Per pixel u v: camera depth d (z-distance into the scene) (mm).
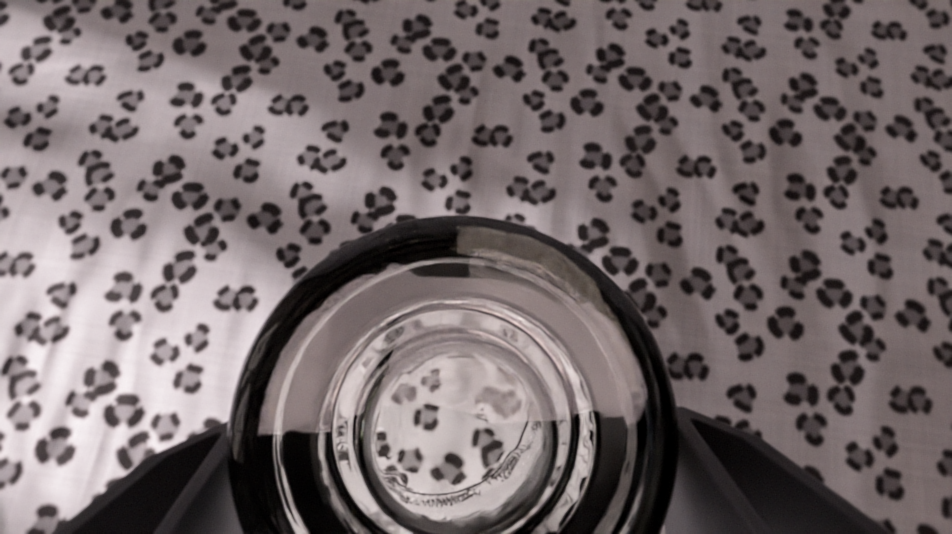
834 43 398
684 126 376
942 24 407
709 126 377
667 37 394
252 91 370
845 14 405
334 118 367
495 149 366
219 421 315
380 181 357
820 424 328
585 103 377
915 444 327
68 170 350
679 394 329
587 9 397
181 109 364
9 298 328
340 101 371
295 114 367
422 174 359
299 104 369
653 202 360
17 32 375
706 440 125
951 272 356
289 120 365
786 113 382
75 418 312
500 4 396
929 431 329
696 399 329
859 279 352
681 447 121
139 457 308
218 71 373
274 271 339
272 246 343
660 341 337
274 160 358
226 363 323
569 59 386
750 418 327
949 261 358
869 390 334
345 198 353
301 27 384
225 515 115
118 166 352
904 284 352
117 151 355
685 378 332
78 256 336
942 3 412
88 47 374
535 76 381
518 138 369
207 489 108
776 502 116
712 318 342
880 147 378
